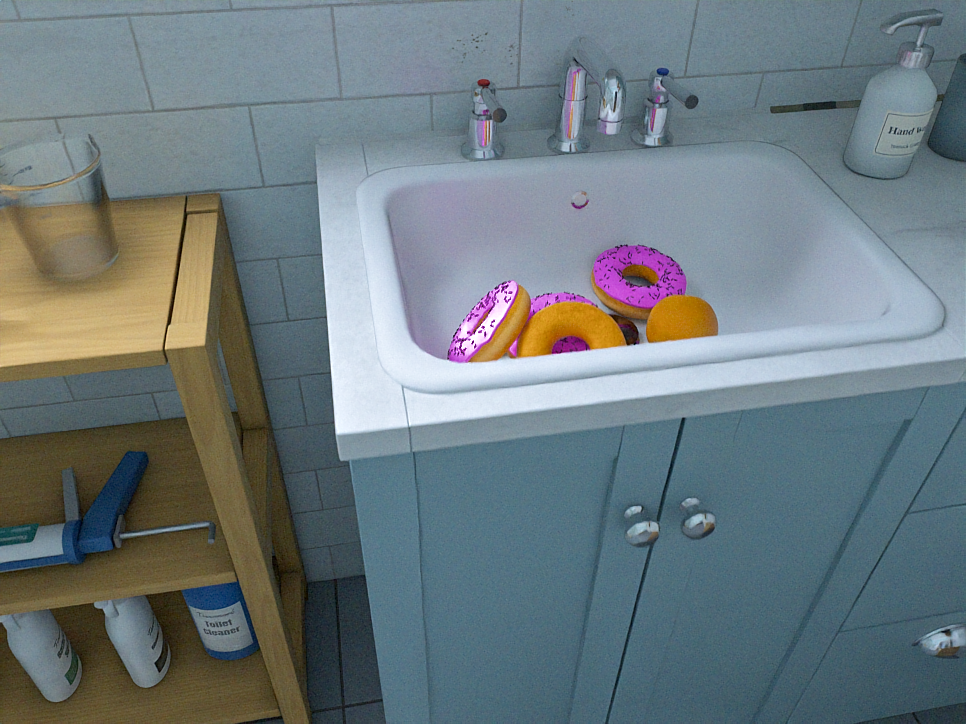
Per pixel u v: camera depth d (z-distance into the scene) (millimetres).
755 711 1127
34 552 947
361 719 1302
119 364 746
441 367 645
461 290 919
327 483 1320
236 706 1213
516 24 888
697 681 1031
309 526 1383
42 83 840
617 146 941
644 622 890
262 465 1107
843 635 1002
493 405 623
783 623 969
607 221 942
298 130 922
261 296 1060
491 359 766
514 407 622
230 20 833
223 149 921
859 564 892
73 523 966
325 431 1242
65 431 1144
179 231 888
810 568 895
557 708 1009
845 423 722
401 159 911
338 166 897
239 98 887
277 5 832
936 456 781
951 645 1032
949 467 798
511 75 925
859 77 1008
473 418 614
